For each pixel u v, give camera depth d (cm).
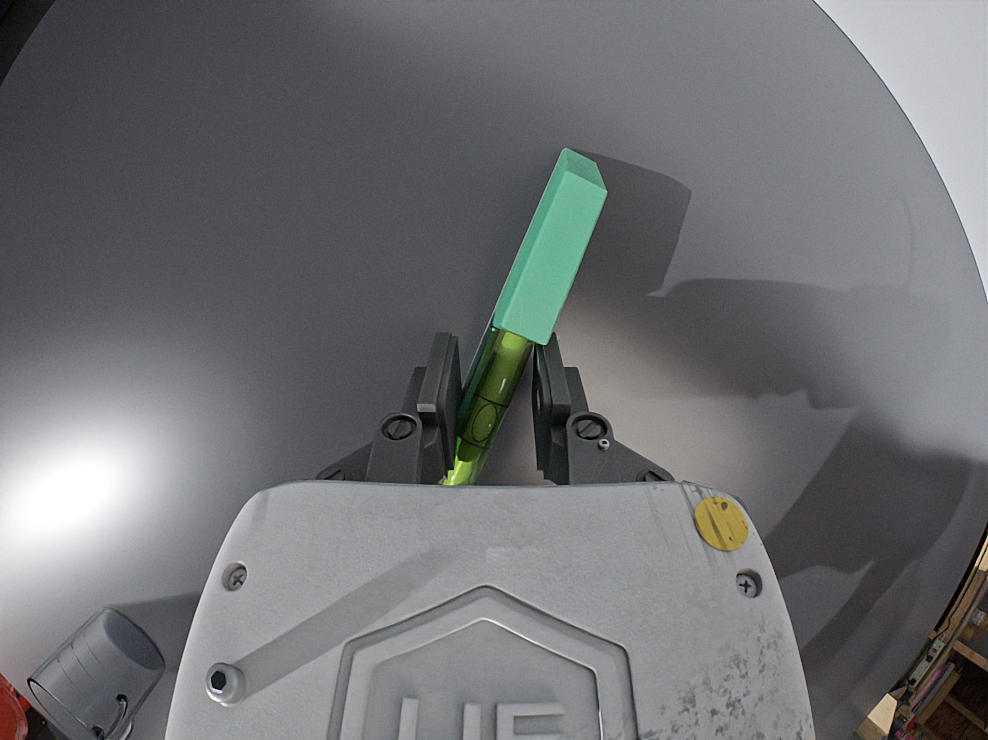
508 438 15.7
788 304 16.9
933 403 21.1
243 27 11.7
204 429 14.0
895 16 10.2
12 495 11.9
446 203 14.3
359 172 13.7
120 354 12.9
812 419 18.1
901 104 17.0
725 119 15.3
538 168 14.6
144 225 12.4
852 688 28.3
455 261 14.7
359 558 5.0
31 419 12.0
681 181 15.4
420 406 9.8
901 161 17.7
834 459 18.9
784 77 15.5
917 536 23.9
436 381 10.5
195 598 14.7
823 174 16.5
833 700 27.4
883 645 27.7
